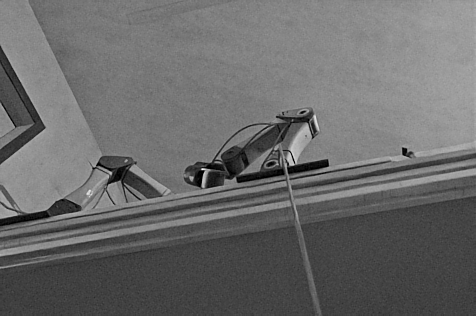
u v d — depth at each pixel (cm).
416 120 268.2
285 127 95.1
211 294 75.8
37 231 66.1
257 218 59.0
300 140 92.2
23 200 186.5
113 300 76.4
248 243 68.2
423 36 236.4
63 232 65.1
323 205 57.7
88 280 73.1
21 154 191.4
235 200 62.5
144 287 74.4
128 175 112.8
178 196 68.1
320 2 225.0
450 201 63.5
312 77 250.1
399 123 269.4
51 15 227.2
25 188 189.6
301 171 66.8
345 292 75.9
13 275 72.1
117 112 262.3
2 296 75.4
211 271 72.1
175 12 222.3
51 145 218.8
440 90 256.1
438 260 71.2
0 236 66.8
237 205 61.2
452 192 56.7
